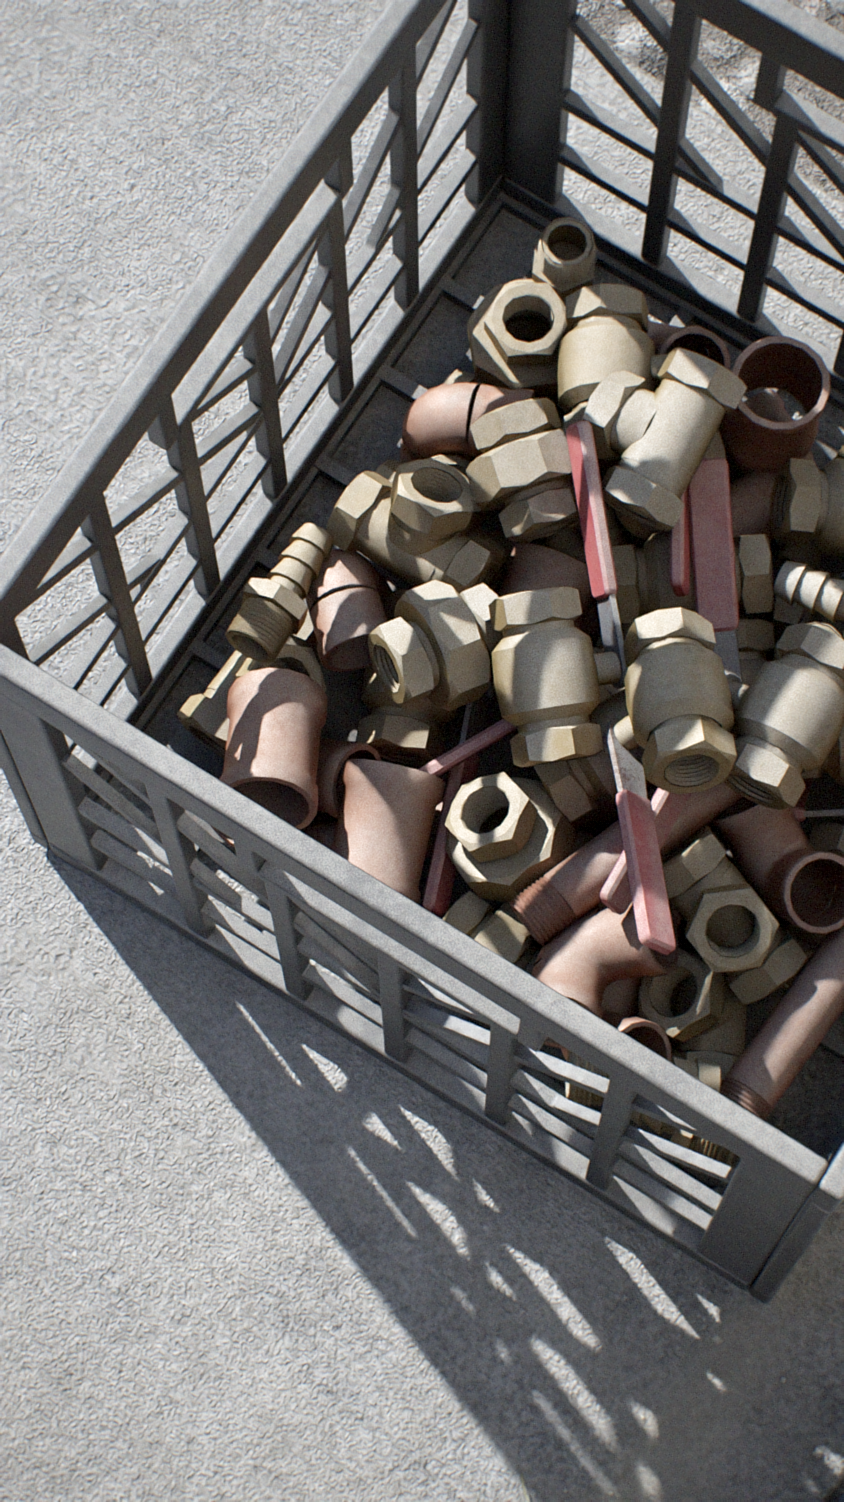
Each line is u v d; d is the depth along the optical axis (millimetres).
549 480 1419
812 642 1383
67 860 1472
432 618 1399
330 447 1516
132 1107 1459
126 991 1470
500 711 1401
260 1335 1437
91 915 1478
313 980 1398
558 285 1482
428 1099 1459
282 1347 1436
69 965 1473
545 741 1386
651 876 1362
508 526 1428
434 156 1424
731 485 1478
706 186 1422
